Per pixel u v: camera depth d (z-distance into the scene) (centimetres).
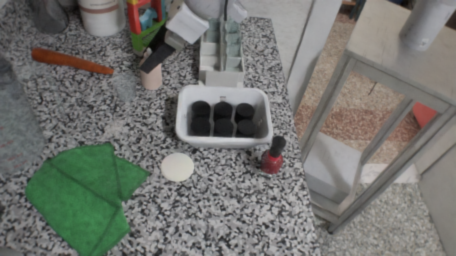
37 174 40.3
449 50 82.5
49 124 48.3
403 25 81.0
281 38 83.2
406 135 182.8
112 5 59.5
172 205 43.0
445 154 147.5
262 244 41.2
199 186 45.4
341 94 197.4
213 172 47.2
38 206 38.0
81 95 53.1
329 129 176.9
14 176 41.8
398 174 92.8
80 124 49.2
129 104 53.3
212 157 48.9
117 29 64.3
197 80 59.2
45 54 54.9
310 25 78.9
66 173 39.4
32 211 39.2
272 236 42.1
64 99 52.0
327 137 140.0
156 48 47.9
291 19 78.5
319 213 129.6
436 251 137.1
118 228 38.6
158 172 45.9
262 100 52.6
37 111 49.6
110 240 38.1
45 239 37.3
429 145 80.1
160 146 48.8
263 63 65.0
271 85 61.1
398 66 72.9
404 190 157.0
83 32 64.1
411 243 138.3
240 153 50.1
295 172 49.2
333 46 230.8
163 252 38.7
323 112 91.6
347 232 138.4
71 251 36.9
